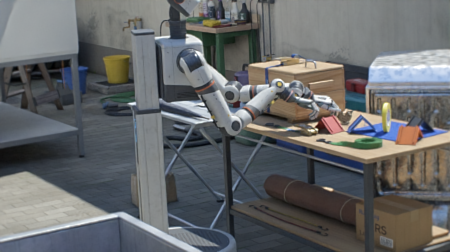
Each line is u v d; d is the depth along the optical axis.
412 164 5.122
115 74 10.660
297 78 4.806
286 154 7.504
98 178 7.082
